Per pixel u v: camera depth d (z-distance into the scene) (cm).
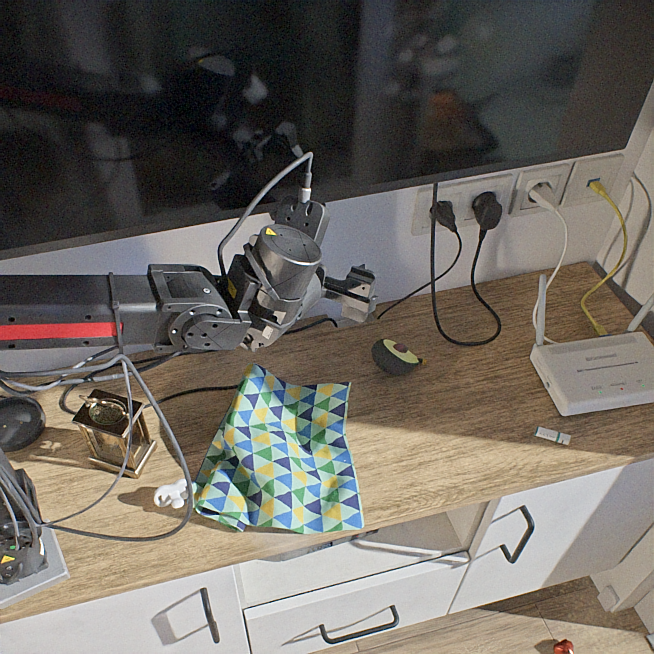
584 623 142.6
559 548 117.6
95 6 60.4
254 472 90.0
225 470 92.8
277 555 110.7
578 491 100.4
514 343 110.1
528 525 97.6
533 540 111.2
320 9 65.6
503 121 81.0
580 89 80.4
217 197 78.8
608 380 100.6
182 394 104.4
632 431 98.5
